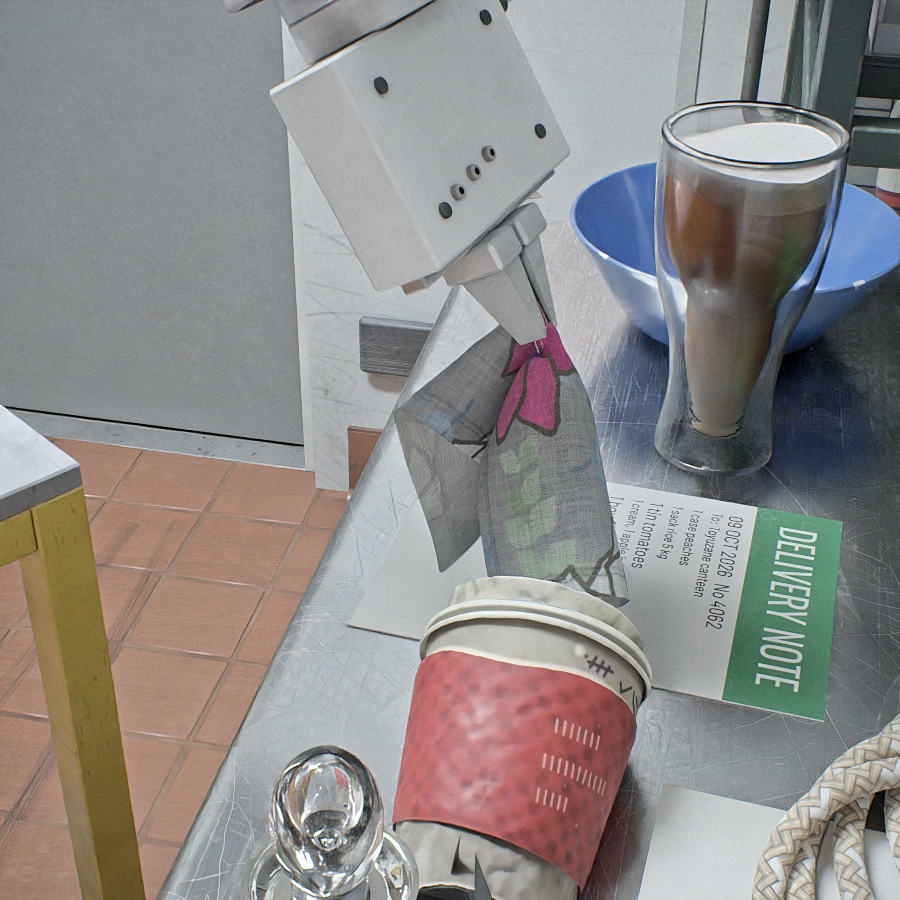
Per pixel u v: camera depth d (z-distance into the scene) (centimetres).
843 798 52.5
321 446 227.5
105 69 212.5
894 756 55.0
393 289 209.5
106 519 224.3
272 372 235.0
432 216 50.8
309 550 218.0
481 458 60.1
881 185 147.5
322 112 49.5
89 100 215.8
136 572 213.0
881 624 64.5
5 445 83.0
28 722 186.1
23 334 241.8
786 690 60.6
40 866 166.3
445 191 51.7
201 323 232.9
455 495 61.6
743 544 69.3
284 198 217.5
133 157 219.3
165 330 235.2
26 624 202.7
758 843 53.5
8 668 194.9
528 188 56.1
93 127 218.1
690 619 64.4
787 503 72.5
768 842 51.4
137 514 225.5
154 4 205.4
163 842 169.6
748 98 100.5
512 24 184.9
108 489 231.2
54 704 90.4
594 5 181.4
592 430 57.6
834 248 89.6
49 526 81.8
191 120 213.9
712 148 67.8
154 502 228.4
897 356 85.6
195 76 210.0
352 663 61.8
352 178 50.3
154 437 244.3
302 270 216.1
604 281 84.4
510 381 58.5
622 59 184.2
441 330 87.9
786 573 67.4
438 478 60.6
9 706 188.6
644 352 85.7
